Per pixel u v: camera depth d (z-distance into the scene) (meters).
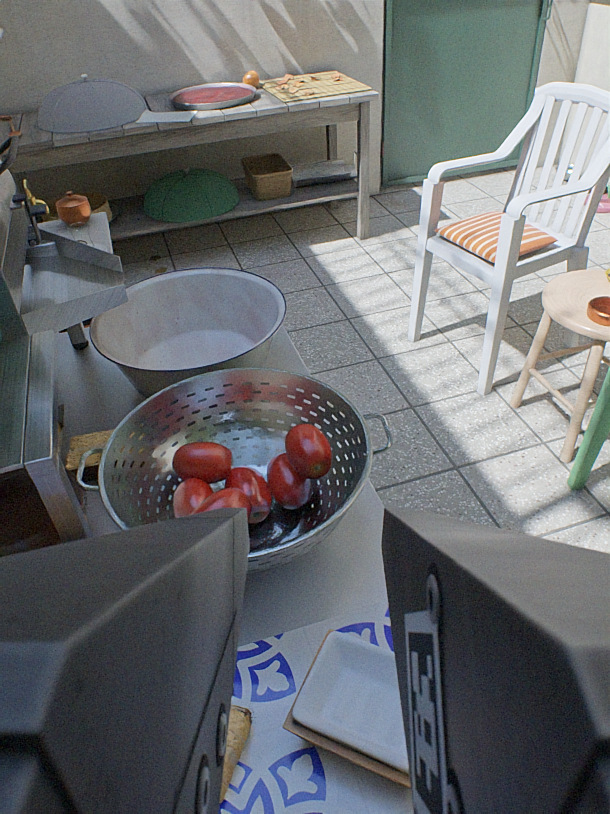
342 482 0.690
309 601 0.632
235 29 2.797
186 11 2.697
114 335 0.936
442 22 3.065
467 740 0.055
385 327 2.420
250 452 0.769
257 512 0.669
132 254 3.078
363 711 0.519
